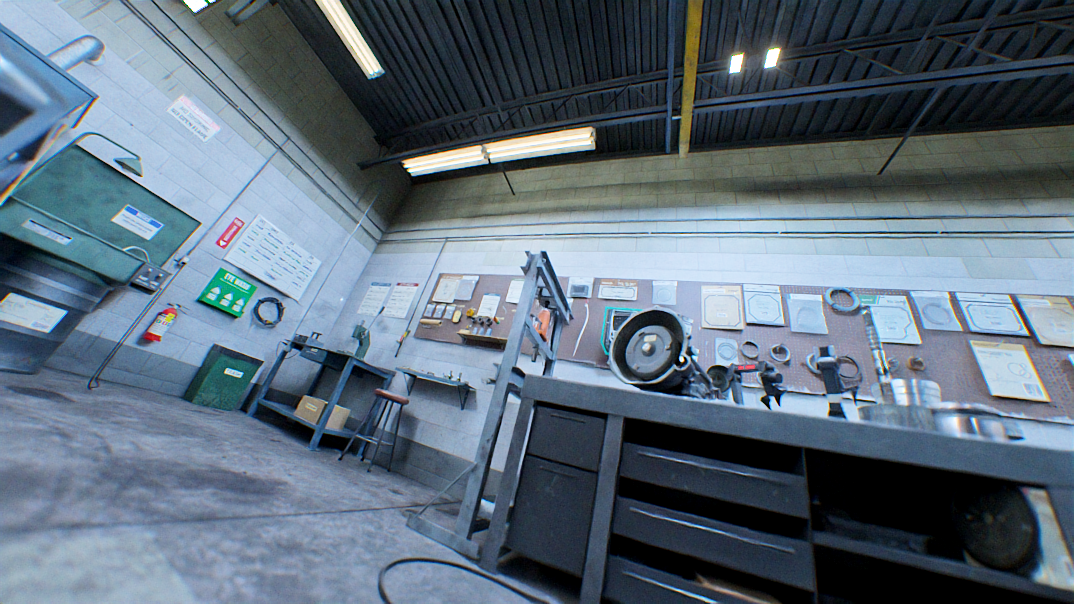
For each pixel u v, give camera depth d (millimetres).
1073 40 1822
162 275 2050
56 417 1208
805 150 2956
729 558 1018
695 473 1187
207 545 787
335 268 4074
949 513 1017
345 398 3378
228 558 768
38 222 1562
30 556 532
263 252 3223
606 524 1178
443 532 1404
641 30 2649
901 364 1837
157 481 1024
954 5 1904
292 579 780
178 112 2482
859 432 1030
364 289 4250
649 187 3417
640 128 3449
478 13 2850
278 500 1257
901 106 2506
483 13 2815
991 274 1894
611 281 2921
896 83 1952
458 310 3413
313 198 3719
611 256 3126
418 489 2340
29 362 1597
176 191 2526
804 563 940
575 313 2907
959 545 1035
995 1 1799
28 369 1603
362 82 3807
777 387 1625
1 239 1722
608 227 3325
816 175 2774
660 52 2761
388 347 3540
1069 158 2035
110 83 2101
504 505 1340
